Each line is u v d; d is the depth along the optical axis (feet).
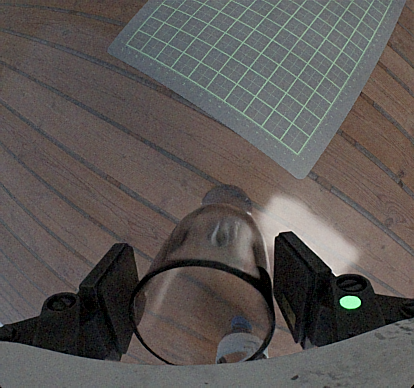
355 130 0.854
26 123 1.020
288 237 0.303
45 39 0.952
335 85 0.833
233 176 0.936
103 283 0.221
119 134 0.967
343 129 0.861
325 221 0.915
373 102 0.825
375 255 0.903
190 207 0.970
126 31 0.898
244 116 0.895
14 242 1.125
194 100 0.909
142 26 0.888
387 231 0.883
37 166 1.037
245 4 0.827
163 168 0.963
